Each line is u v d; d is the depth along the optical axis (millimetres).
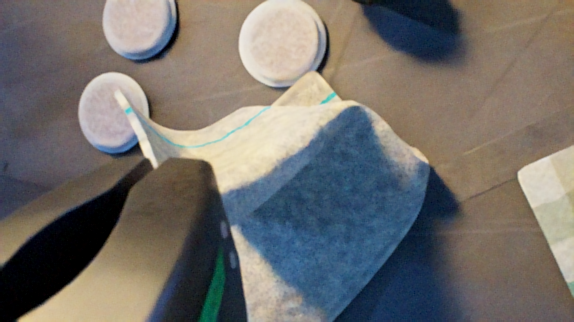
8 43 362
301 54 301
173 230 104
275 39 304
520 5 277
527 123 282
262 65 308
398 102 298
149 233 103
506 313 293
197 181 127
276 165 209
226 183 189
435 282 302
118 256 97
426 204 298
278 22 303
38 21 354
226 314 124
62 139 357
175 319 90
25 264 105
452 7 286
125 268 93
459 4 285
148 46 326
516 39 279
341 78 305
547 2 273
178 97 332
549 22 274
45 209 117
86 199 121
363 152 273
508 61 281
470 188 291
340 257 304
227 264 131
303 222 305
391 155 268
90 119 340
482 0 282
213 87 325
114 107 335
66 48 350
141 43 326
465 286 298
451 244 298
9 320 98
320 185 291
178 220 108
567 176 275
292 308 307
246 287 305
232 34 319
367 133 265
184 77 330
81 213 120
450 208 296
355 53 302
